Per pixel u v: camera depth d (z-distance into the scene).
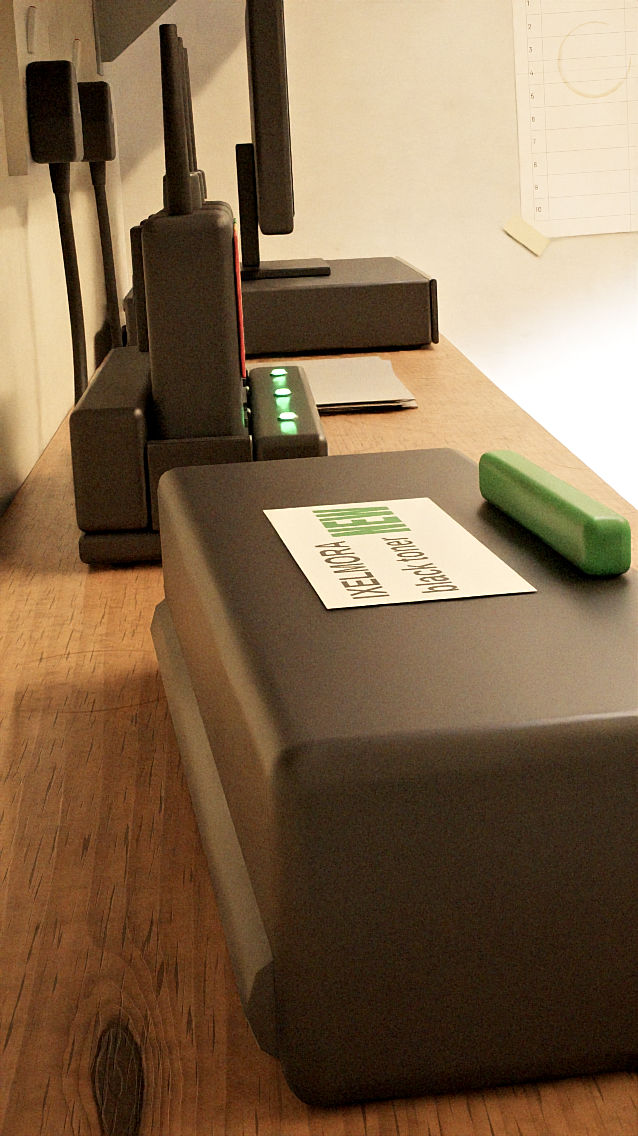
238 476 0.485
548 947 0.272
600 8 1.699
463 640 0.313
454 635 0.317
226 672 0.321
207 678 0.368
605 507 0.360
